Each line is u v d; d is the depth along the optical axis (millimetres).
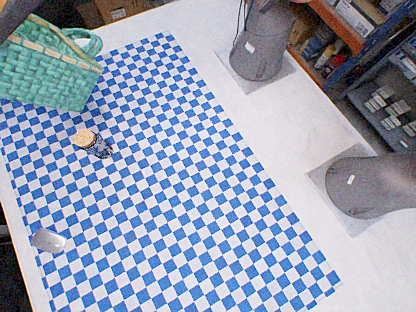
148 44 871
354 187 597
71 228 640
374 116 1526
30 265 607
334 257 639
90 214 655
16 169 691
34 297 583
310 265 629
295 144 752
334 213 672
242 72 801
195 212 667
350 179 610
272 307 593
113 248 627
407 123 1517
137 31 892
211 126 763
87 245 627
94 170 699
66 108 541
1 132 730
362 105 1552
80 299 584
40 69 420
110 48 859
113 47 861
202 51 869
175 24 911
